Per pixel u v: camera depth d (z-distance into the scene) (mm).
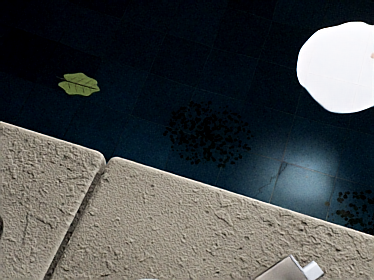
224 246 381
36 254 381
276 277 339
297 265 343
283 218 392
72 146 433
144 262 376
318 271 353
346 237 383
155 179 413
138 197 404
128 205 401
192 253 379
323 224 390
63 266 375
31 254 381
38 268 376
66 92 622
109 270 373
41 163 423
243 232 387
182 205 400
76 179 415
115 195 405
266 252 378
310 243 381
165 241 384
